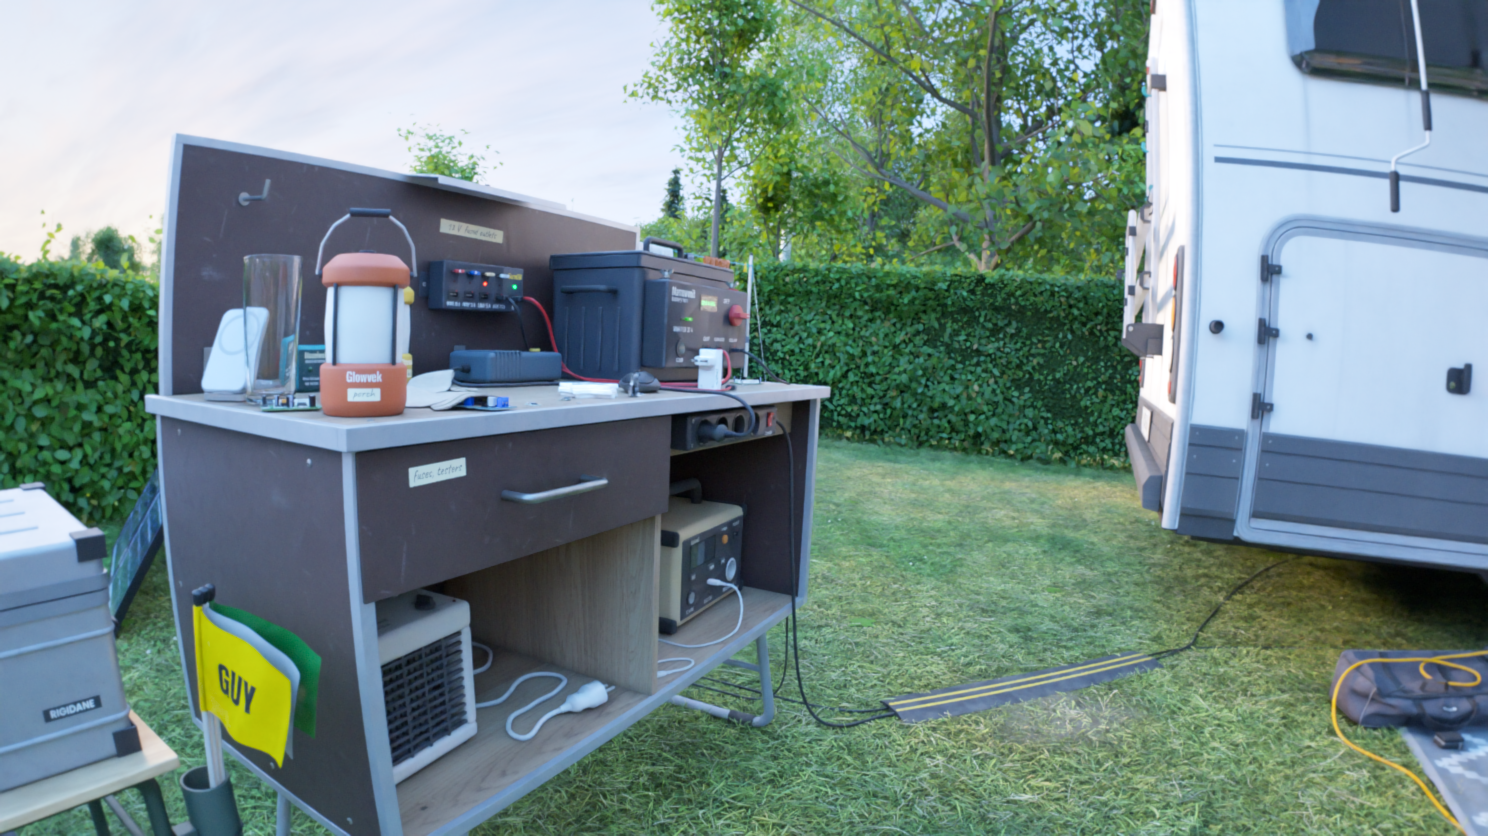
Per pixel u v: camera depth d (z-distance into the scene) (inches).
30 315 79.61
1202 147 69.55
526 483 31.22
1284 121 64.94
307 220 37.56
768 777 55.17
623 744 58.90
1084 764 56.07
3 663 16.25
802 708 66.60
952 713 66.17
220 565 29.27
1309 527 68.06
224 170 32.38
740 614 54.97
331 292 25.25
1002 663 76.66
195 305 32.24
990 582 106.25
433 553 26.87
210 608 21.92
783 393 52.74
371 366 25.56
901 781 54.13
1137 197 284.93
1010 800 51.48
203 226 31.92
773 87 255.01
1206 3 66.66
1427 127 54.66
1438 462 60.14
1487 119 53.42
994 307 227.73
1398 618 86.37
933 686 72.37
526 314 55.08
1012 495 175.29
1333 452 65.80
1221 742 58.18
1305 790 48.05
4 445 79.49
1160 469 81.93
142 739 21.18
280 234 36.16
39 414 83.95
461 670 34.96
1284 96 64.47
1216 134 68.66
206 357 33.13
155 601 75.15
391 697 30.43
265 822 40.98
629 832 45.72
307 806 28.29
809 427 60.71
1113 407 214.27
